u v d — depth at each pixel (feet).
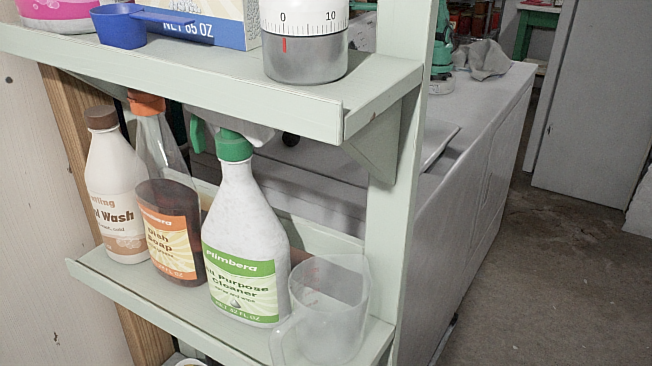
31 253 2.089
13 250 2.017
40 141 1.984
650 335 6.573
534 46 13.899
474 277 7.536
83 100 1.958
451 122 5.180
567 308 6.989
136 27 1.341
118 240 2.001
